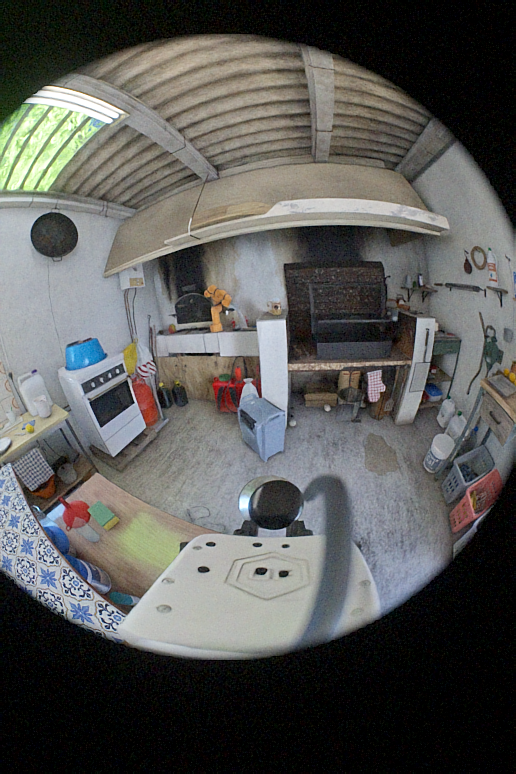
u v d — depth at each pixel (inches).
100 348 55.85
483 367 17.28
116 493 19.01
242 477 48.81
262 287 83.18
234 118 27.60
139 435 66.72
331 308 72.65
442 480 17.25
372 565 9.96
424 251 45.70
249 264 82.03
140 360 86.65
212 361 88.25
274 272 79.18
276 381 62.91
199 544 2.69
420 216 21.08
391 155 25.71
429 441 33.34
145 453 61.94
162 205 61.84
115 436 54.35
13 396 33.79
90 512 13.76
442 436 25.32
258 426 50.23
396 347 54.88
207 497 42.80
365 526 21.55
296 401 83.75
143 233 62.68
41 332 45.91
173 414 87.56
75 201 45.93
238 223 42.00
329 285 59.62
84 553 8.12
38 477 24.65
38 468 25.56
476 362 21.42
